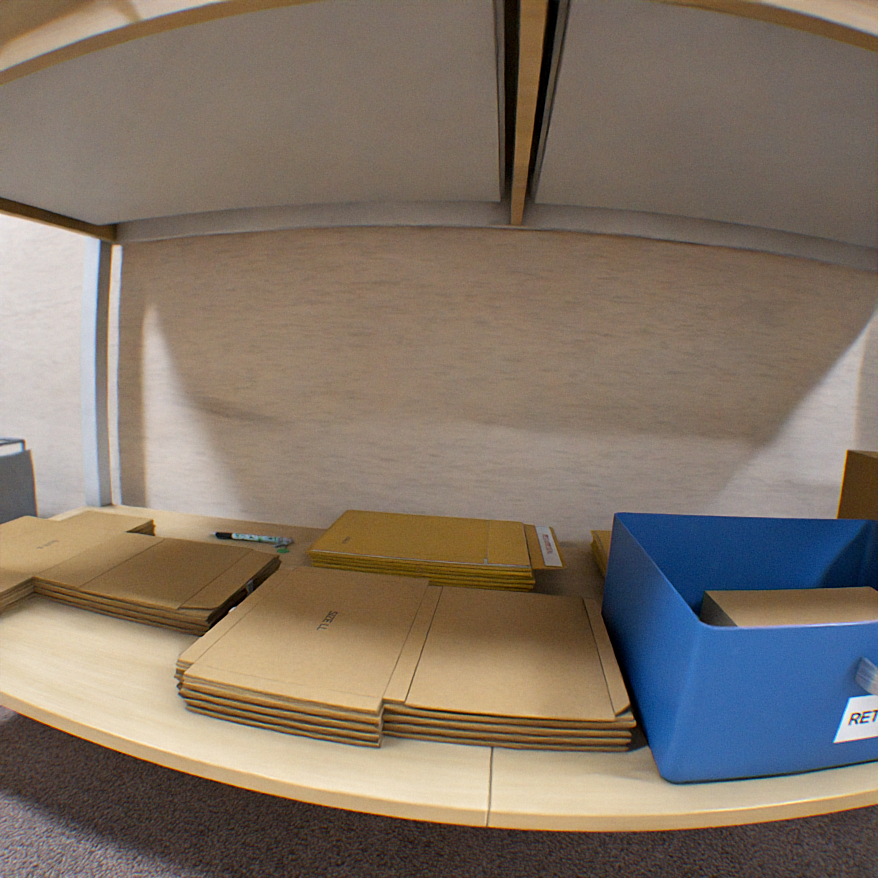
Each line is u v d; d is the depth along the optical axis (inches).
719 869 18.07
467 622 20.61
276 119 18.61
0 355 40.66
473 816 12.44
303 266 36.04
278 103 17.21
